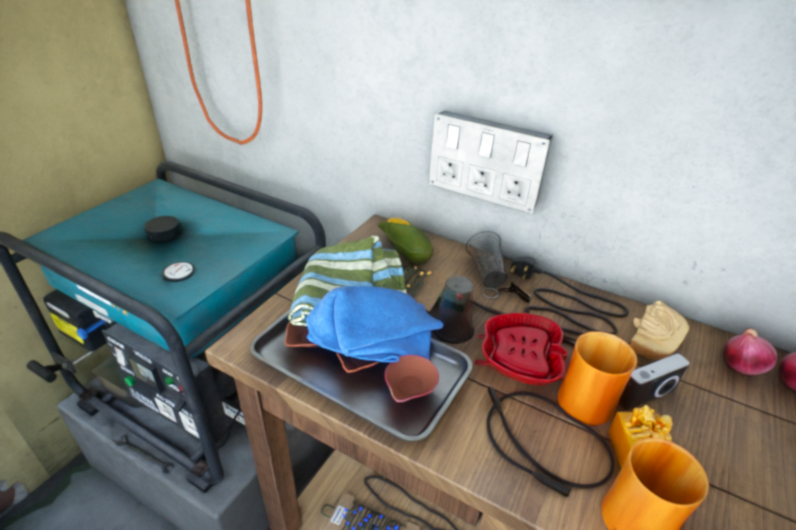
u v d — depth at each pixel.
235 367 0.747
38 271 1.203
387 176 1.054
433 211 1.041
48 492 1.387
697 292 0.851
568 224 0.905
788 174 0.700
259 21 1.014
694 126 0.727
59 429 1.396
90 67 1.156
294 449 1.304
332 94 1.017
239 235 1.082
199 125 1.270
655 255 0.854
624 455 0.629
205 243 1.052
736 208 0.755
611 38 0.723
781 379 0.752
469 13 0.803
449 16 0.821
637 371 0.693
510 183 0.879
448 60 0.860
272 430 0.896
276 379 0.730
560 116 0.815
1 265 1.126
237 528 1.174
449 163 0.926
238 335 0.799
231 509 1.122
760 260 0.775
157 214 1.137
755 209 0.743
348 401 0.703
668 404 0.723
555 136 0.835
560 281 0.926
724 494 0.614
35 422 1.324
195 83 1.147
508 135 0.836
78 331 1.078
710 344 0.827
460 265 0.977
